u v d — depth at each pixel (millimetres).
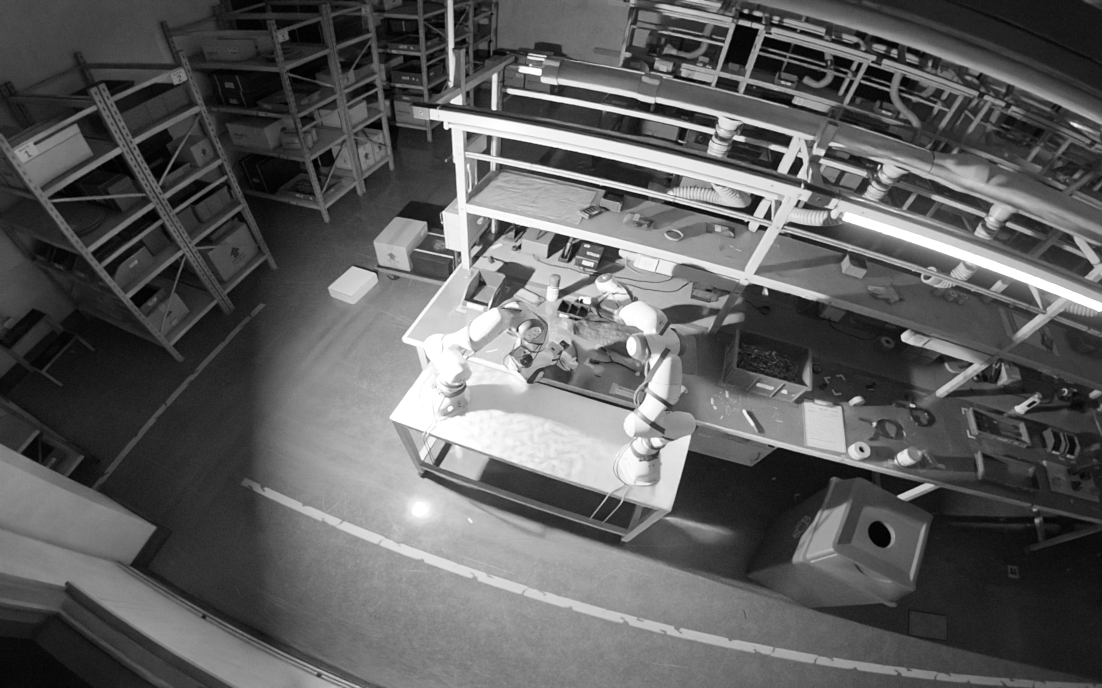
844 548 1690
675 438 1664
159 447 2502
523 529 2451
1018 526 2547
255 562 2148
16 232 2334
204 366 2943
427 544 2342
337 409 2843
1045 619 2084
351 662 1885
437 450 2727
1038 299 1764
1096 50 264
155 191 2338
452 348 1775
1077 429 2222
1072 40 268
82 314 3053
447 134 5453
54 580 1106
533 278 2675
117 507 1933
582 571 2316
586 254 2719
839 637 2096
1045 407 2327
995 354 1960
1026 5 266
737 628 2137
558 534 2447
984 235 1659
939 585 2285
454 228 2538
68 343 2677
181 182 2498
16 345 2383
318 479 2519
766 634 2115
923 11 309
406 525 2401
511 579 2258
